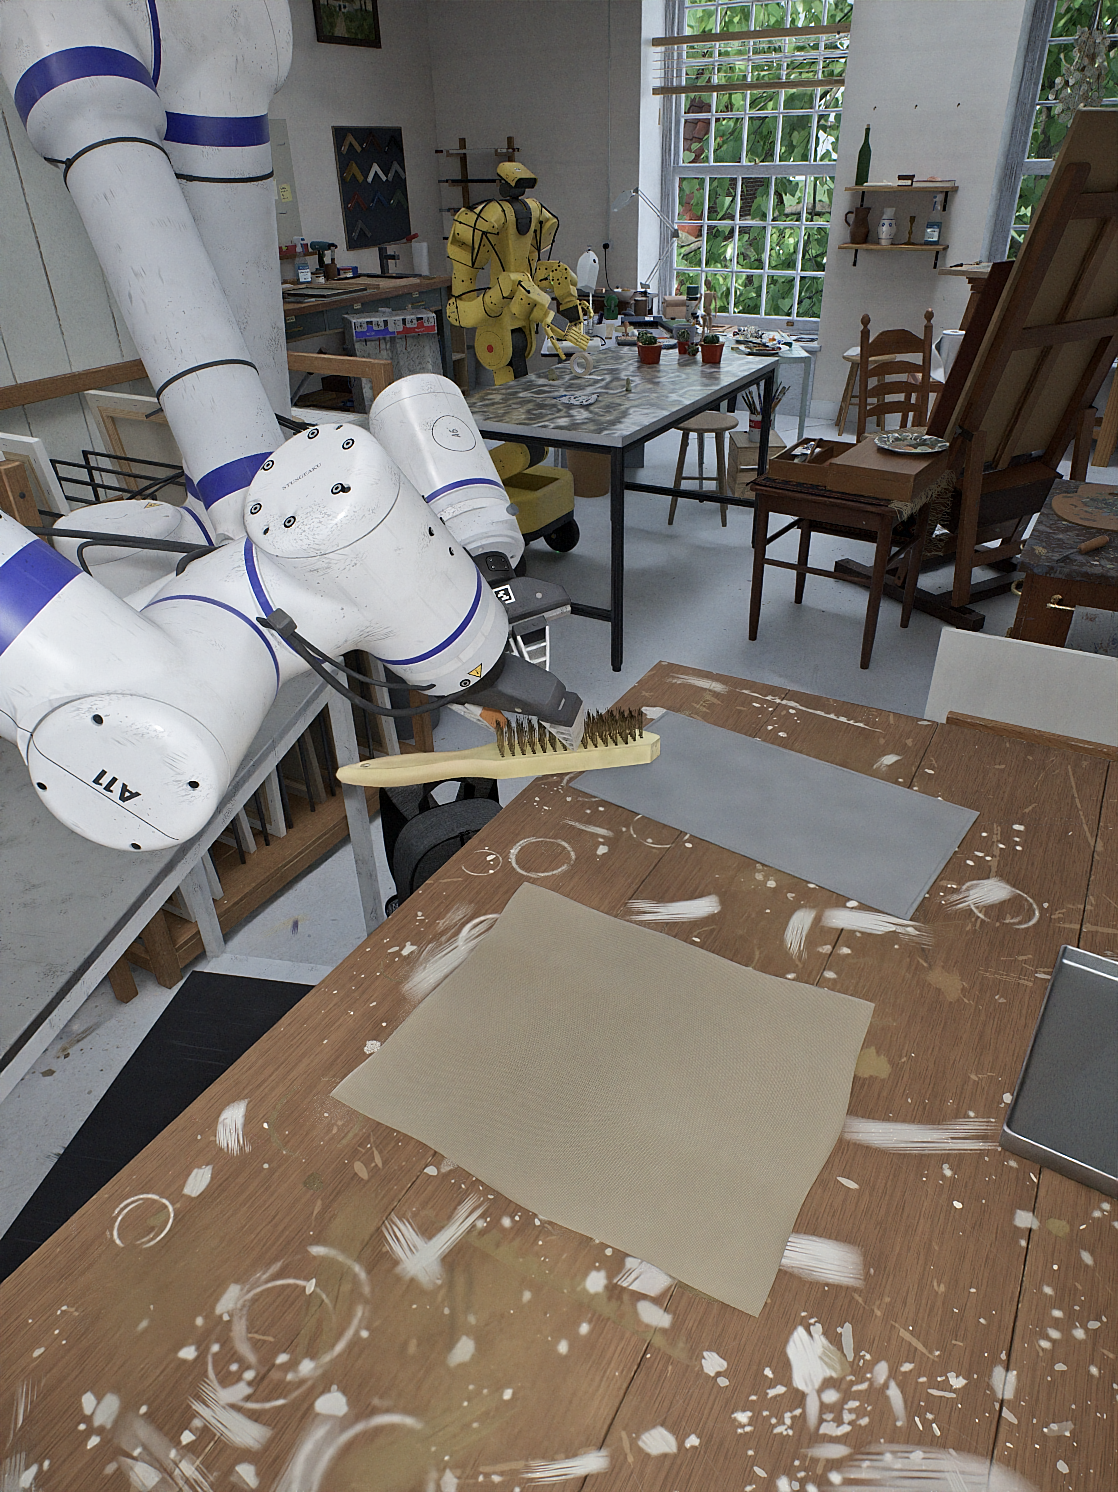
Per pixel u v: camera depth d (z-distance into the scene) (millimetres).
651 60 6173
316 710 1460
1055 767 1247
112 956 1014
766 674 3388
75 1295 690
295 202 5965
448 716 3176
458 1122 806
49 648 496
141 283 907
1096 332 3393
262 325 1163
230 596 621
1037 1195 743
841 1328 661
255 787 1291
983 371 3267
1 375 2108
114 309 2298
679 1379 636
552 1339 659
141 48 935
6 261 2060
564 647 3601
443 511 896
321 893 2426
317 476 587
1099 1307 670
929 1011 901
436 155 6982
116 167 898
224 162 1041
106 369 2284
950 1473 588
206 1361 651
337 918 2346
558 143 6546
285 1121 811
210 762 518
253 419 933
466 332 7549
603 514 4904
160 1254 715
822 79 5737
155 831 530
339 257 6410
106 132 896
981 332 3198
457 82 6686
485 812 2090
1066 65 5181
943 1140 784
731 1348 652
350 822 1681
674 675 1484
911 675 3362
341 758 1612
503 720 891
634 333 4897
